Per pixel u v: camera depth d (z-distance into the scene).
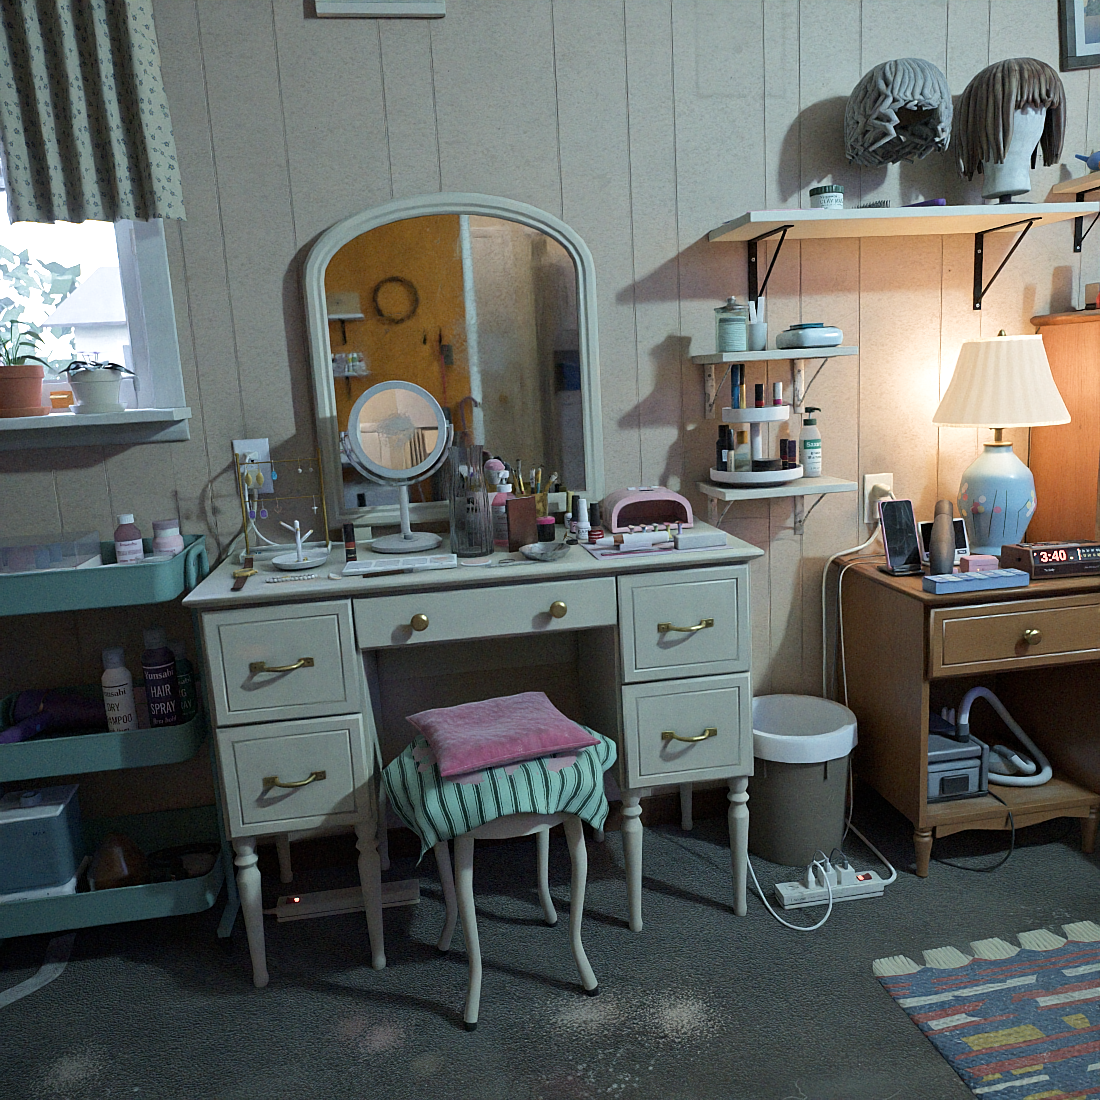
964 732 1.936
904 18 1.956
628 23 1.868
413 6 1.779
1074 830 2.051
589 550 1.678
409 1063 1.458
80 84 1.647
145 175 1.697
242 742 1.554
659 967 1.658
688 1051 1.451
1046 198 2.076
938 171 2.025
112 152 1.660
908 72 1.761
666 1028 1.504
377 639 1.560
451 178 1.864
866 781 2.076
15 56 1.639
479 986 1.533
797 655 2.169
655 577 1.621
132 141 1.703
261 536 1.869
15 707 1.793
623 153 1.910
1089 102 2.053
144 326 1.819
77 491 1.851
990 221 1.893
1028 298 2.110
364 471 1.775
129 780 1.966
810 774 1.909
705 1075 1.400
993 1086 1.344
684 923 1.786
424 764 1.520
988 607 1.783
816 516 2.117
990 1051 1.412
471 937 1.511
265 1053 1.497
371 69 1.806
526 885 1.949
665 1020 1.523
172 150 1.710
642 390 2.002
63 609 1.576
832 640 2.177
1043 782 1.977
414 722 1.627
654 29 1.878
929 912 1.778
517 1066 1.439
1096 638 1.834
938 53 1.980
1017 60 1.824
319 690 1.559
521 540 1.715
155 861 1.898
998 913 1.763
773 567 2.121
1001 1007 1.505
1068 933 1.691
